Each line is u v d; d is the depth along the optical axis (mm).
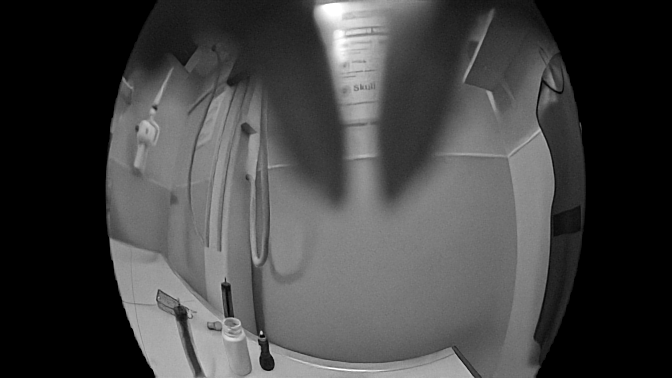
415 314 401
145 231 400
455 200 451
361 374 185
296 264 496
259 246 531
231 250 406
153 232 516
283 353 221
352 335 419
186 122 974
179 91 772
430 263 429
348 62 646
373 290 443
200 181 680
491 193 423
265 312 474
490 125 476
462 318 356
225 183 426
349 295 451
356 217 498
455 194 455
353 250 479
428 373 148
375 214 490
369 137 551
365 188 512
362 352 399
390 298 429
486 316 325
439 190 469
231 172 434
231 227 419
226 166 433
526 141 279
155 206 578
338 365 209
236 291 392
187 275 579
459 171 467
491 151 456
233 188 441
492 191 423
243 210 489
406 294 422
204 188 662
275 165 583
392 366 192
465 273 393
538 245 199
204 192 655
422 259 436
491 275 361
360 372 191
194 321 172
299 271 490
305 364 205
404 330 395
